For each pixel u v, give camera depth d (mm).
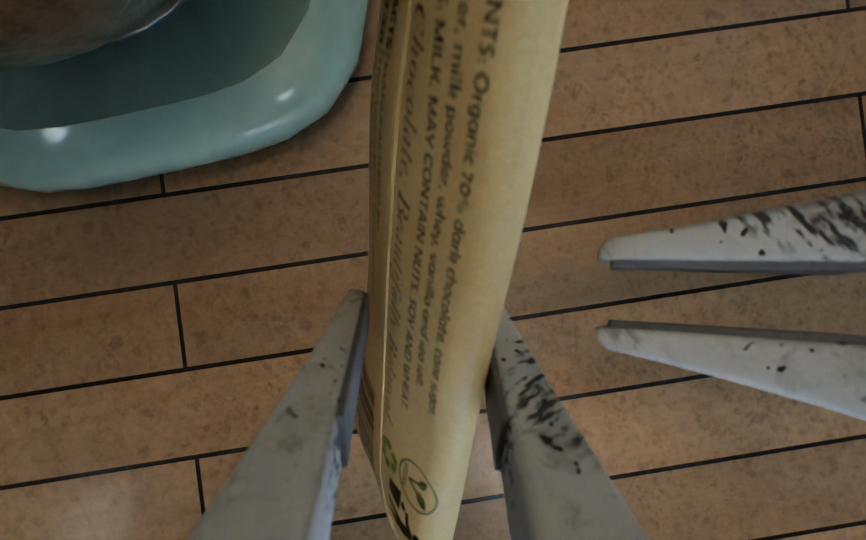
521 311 235
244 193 231
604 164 236
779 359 74
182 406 230
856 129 239
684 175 237
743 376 75
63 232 229
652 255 81
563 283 235
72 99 192
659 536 236
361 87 233
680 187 237
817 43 239
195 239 231
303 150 232
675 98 237
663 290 236
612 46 236
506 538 234
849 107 239
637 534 57
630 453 236
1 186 229
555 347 235
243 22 194
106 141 196
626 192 236
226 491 60
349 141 233
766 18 238
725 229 77
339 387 78
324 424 70
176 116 195
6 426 228
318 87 203
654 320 236
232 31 194
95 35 138
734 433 237
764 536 237
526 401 76
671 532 236
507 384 80
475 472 234
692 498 236
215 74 194
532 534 57
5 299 228
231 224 231
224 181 231
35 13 116
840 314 239
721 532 237
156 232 230
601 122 236
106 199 230
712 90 237
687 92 237
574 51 236
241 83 194
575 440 69
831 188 239
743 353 76
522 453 67
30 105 192
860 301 239
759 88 238
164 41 193
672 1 237
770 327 238
